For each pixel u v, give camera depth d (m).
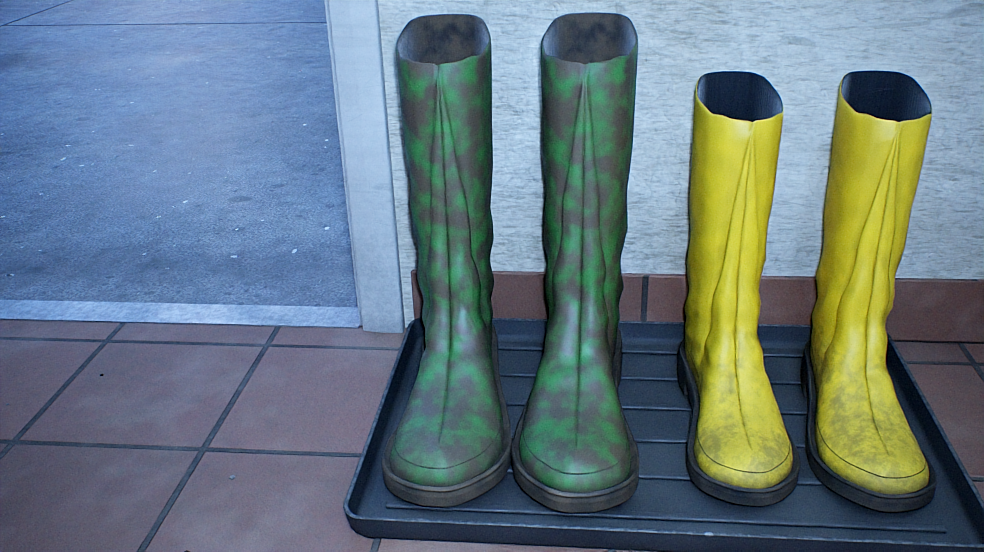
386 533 0.782
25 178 1.637
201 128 1.875
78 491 0.860
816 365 0.916
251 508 0.832
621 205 0.860
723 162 0.810
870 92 0.869
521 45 0.951
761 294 1.043
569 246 0.853
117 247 1.357
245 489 0.856
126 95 2.123
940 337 1.045
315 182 1.576
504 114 0.986
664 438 0.893
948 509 0.798
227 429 0.941
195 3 3.186
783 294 1.040
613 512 0.801
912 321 1.039
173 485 0.864
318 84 2.160
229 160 1.692
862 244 0.826
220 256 1.318
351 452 0.901
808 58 0.928
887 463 0.778
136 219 1.451
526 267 1.066
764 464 0.787
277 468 0.882
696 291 0.895
